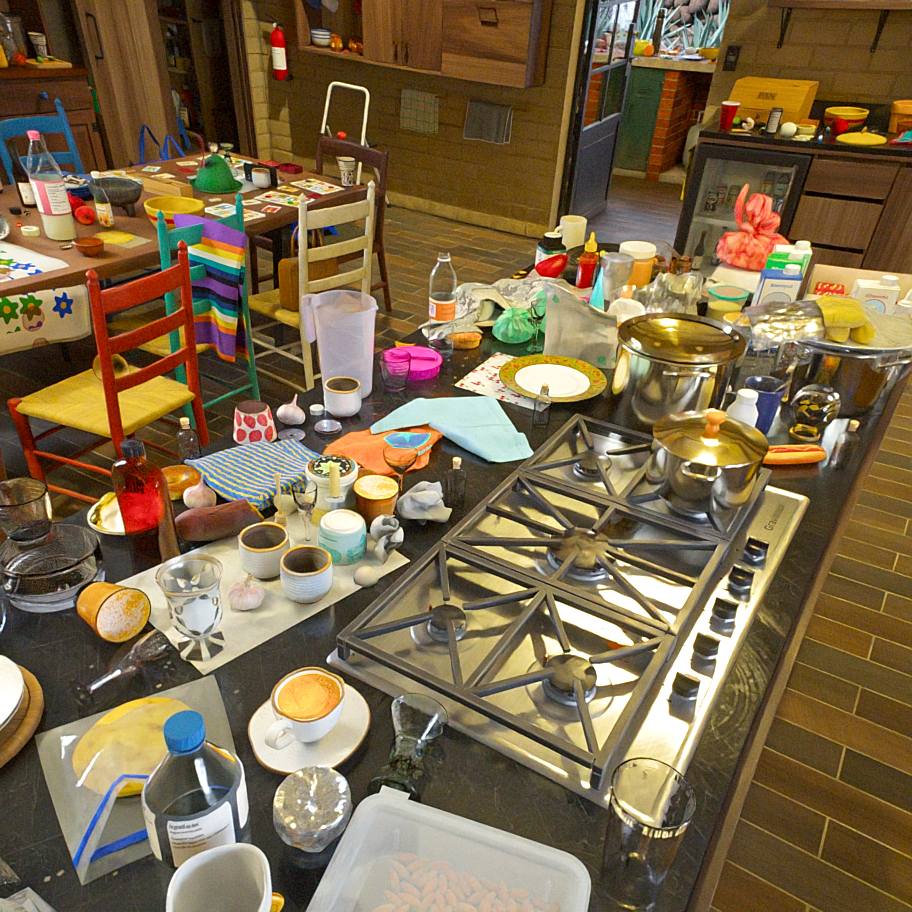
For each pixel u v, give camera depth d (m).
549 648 1.255
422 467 1.682
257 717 1.102
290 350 4.320
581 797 1.045
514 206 6.187
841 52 4.837
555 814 1.023
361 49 6.032
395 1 5.666
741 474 1.466
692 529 1.464
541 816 1.020
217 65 7.599
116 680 1.167
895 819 2.171
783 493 1.660
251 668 1.195
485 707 1.093
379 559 1.393
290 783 0.949
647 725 1.143
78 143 5.142
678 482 1.492
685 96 7.662
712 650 1.239
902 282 2.465
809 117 5.012
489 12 5.383
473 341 2.180
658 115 7.541
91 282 2.359
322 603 1.318
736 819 1.069
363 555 1.416
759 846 2.072
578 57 5.633
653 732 1.133
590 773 1.066
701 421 1.537
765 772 2.253
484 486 1.635
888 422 2.002
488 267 5.638
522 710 1.150
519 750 1.091
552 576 1.331
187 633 1.166
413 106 6.164
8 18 4.884
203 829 0.792
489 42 5.461
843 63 4.853
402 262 5.624
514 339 2.216
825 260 4.745
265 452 1.633
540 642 1.265
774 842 2.085
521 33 5.337
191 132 7.794
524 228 6.224
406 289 5.205
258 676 1.183
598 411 1.932
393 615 1.297
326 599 1.326
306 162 6.975
